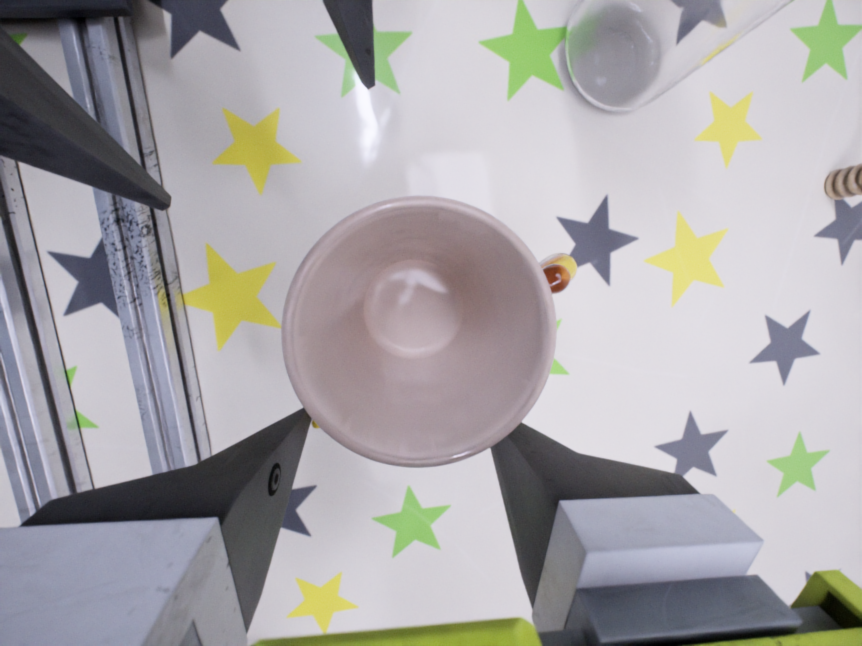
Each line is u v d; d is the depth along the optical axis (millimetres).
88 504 65
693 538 62
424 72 180
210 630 59
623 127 194
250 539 75
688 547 61
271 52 171
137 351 163
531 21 182
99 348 180
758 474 234
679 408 221
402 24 176
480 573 222
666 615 58
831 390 232
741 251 212
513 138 189
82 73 147
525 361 107
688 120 198
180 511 65
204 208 177
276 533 91
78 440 182
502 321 130
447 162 187
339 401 105
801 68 201
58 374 175
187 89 169
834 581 65
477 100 184
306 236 184
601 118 192
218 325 185
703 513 67
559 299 203
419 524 213
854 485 244
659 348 214
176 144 172
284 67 173
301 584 210
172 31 166
